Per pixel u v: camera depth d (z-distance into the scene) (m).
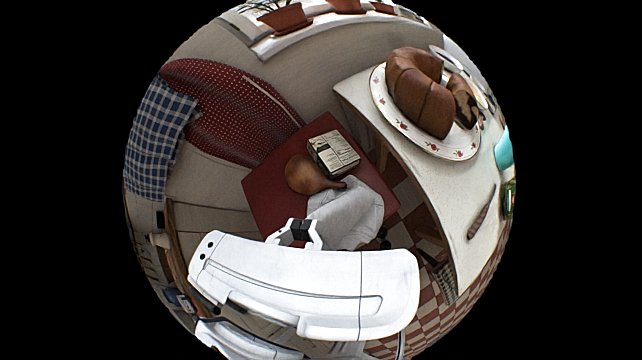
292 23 0.177
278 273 0.090
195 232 0.483
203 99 0.232
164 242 0.266
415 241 0.786
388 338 0.575
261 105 0.333
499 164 0.099
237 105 0.313
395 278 0.073
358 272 0.085
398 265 0.081
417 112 0.178
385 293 0.066
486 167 0.142
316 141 0.366
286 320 0.053
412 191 0.857
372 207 0.348
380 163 0.740
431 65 0.143
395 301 0.056
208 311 0.248
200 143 0.348
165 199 0.366
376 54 0.363
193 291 0.063
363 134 0.644
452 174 0.188
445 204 0.187
